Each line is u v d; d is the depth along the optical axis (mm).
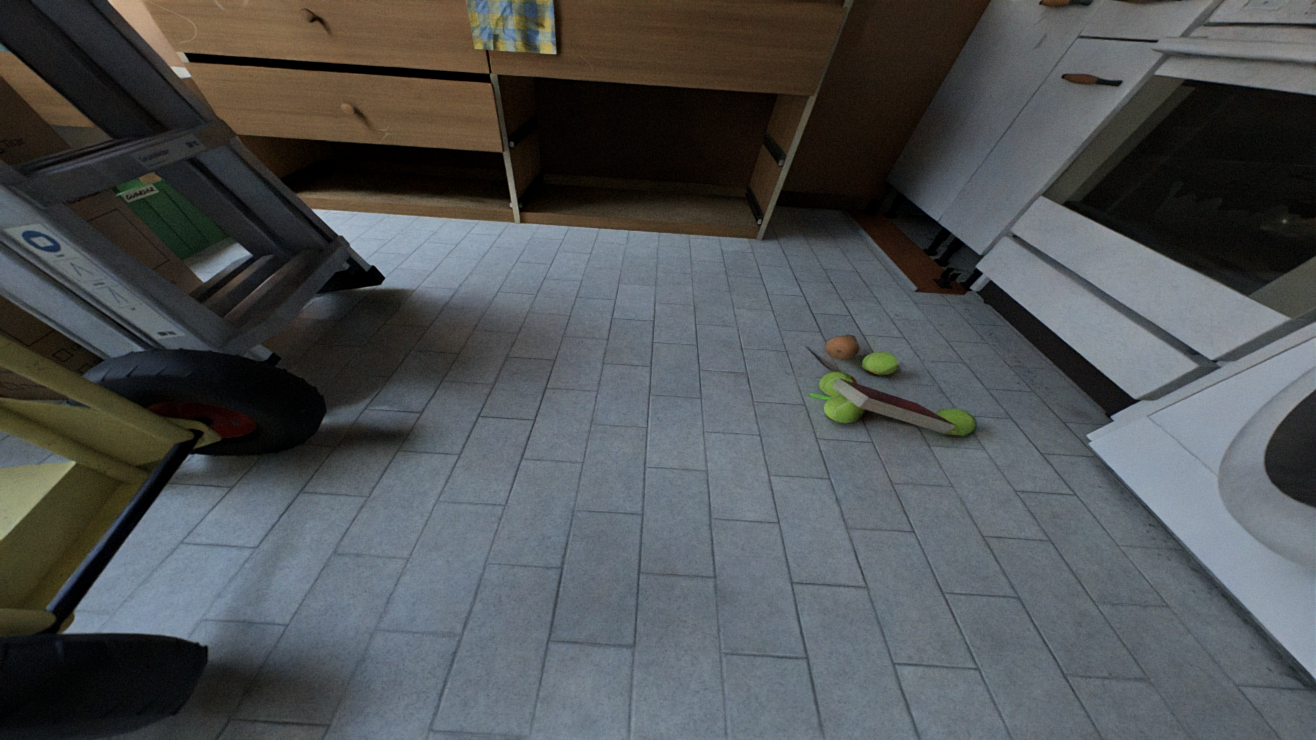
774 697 485
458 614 533
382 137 1245
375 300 1067
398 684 475
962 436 815
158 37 1408
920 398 893
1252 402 591
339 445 721
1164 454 679
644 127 1530
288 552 580
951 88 1346
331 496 647
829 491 703
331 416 769
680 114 1489
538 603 548
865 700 487
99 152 585
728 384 894
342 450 713
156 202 1084
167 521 604
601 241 1410
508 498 661
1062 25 990
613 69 1077
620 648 514
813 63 1045
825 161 1624
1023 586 599
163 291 581
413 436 744
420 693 470
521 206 1432
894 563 614
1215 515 614
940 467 754
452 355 918
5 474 642
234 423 637
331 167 1659
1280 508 372
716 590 572
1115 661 532
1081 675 518
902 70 1376
